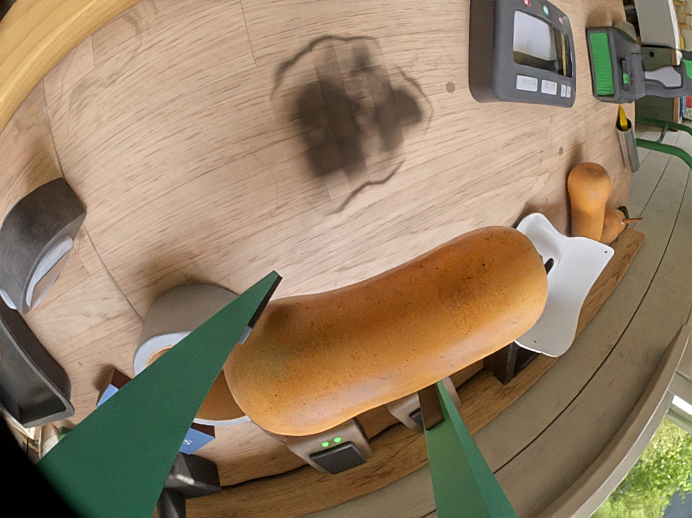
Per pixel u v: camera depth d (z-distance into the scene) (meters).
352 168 0.167
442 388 0.094
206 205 0.131
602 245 0.252
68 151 0.074
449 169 0.204
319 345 0.074
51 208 0.057
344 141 0.159
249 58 0.119
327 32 0.134
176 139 0.113
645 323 0.313
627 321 0.337
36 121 0.050
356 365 0.073
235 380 0.068
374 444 0.279
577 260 0.266
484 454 0.246
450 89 0.183
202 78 0.110
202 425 0.150
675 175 0.653
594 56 0.256
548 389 0.301
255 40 0.117
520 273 0.079
